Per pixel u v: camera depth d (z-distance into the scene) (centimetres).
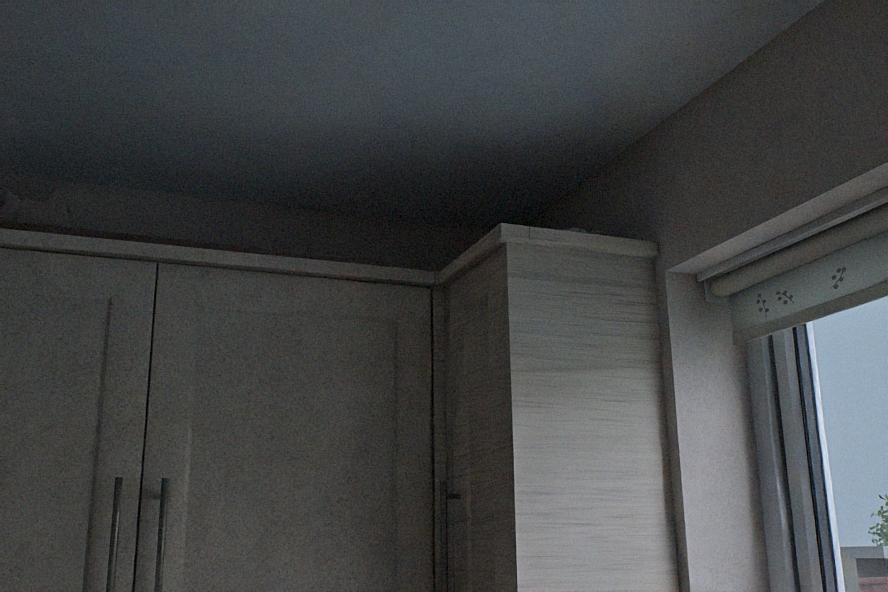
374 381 193.5
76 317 175.4
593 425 171.2
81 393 172.3
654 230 187.2
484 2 146.3
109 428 171.9
